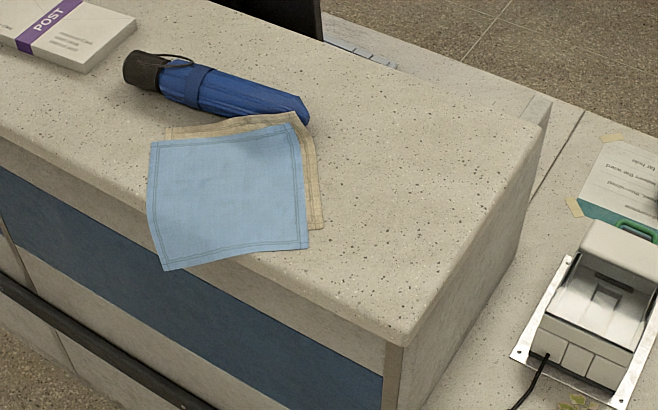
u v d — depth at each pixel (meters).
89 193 1.124
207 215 0.858
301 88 0.999
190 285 1.134
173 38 1.073
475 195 0.878
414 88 0.997
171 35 1.078
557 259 1.272
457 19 2.951
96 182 0.922
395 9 2.994
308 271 0.812
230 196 0.877
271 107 0.914
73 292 1.444
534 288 1.235
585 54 2.812
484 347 1.166
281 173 0.900
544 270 1.258
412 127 0.950
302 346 1.064
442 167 0.906
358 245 0.833
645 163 1.412
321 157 0.919
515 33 2.893
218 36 1.074
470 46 2.841
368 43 1.647
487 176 0.896
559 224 1.320
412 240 0.837
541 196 1.362
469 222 0.852
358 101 0.982
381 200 0.874
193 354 1.305
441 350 1.047
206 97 0.940
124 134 0.949
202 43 1.064
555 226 1.317
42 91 1.005
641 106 2.627
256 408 1.309
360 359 0.999
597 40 2.868
